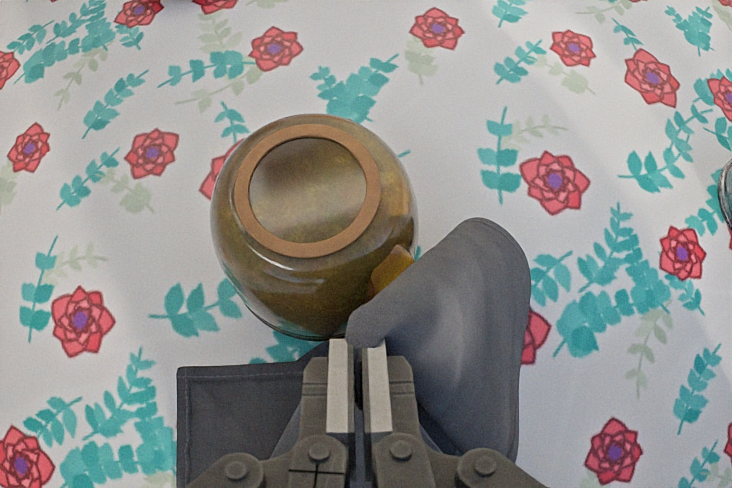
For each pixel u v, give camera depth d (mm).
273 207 185
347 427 121
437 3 316
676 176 282
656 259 264
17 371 233
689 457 229
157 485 219
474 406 172
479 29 310
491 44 306
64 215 262
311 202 186
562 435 234
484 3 318
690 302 257
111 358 239
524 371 244
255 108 286
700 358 247
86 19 309
